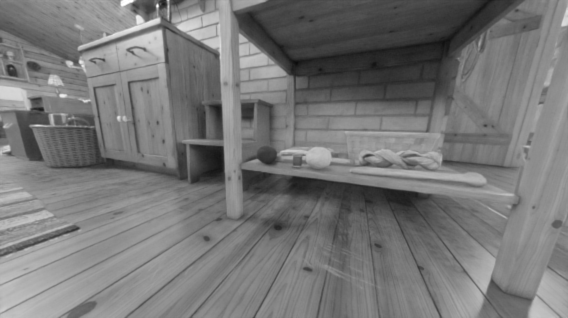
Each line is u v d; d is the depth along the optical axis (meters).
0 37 3.582
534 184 0.300
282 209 0.668
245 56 1.125
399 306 0.305
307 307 0.300
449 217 0.632
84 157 1.293
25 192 0.770
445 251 0.450
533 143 0.309
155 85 0.942
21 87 3.953
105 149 1.268
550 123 0.285
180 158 1.002
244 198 0.767
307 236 0.501
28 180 0.952
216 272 0.370
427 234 0.523
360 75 0.883
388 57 0.776
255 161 0.617
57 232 0.487
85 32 3.387
